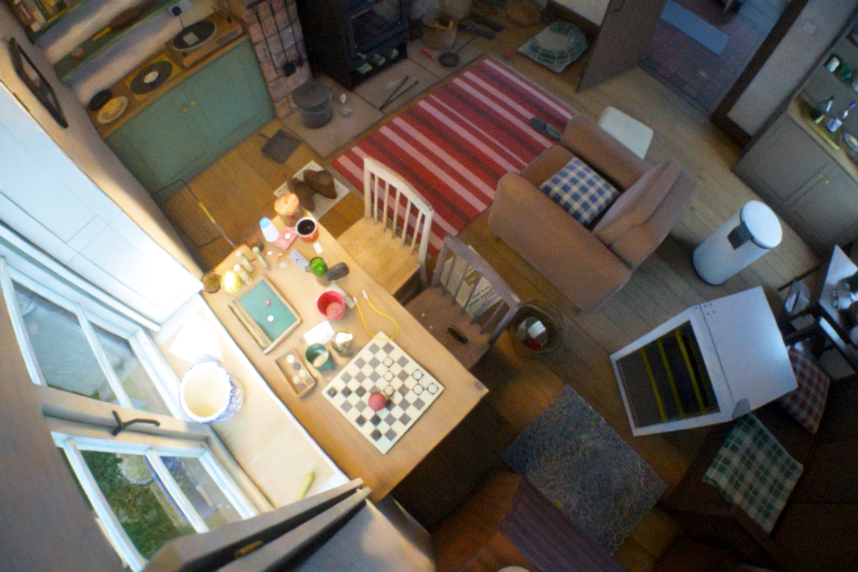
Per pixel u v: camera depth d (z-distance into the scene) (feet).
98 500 1.938
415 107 9.762
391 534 3.930
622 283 6.074
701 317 4.914
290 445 4.331
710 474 5.406
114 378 3.247
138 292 4.134
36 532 0.614
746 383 4.578
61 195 2.673
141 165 7.416
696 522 5.499
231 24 6.946
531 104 9.928
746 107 9.008
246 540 1.262
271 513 1.581
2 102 1.812
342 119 9.513
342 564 2.154
